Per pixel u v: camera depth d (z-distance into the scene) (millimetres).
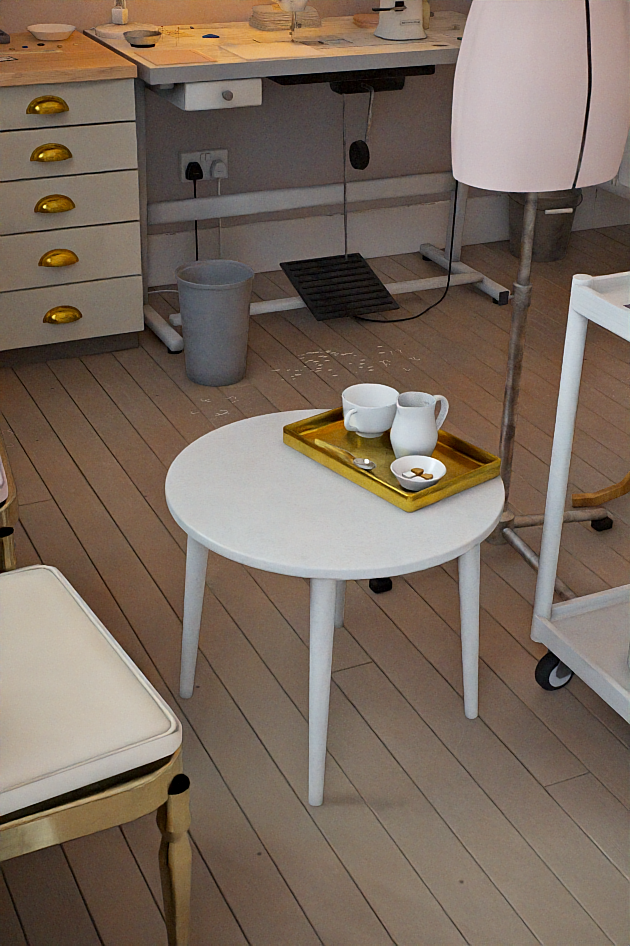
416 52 3452
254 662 2350
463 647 2160
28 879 1880
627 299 1973
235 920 1823
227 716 2214
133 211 3381
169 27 3679
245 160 4011
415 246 4387
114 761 1423
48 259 3322
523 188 2205
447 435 2131
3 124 3148
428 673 2332
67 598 1679
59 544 2692
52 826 1405
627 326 1868
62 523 2767
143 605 2503
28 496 2867
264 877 1893
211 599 2526
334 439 2157
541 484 2968
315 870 1908
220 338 3330
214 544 1875
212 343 3335
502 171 2190
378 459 2097
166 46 3426
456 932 1811
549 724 2214
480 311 3923
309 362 3555
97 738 1439
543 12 2091
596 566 2663
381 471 2061
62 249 3342
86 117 3225
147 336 3693
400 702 2258
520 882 1896
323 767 2002
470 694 2198
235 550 1854
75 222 3328
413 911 1843
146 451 3069
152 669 2325
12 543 1988
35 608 1646
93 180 3301
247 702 2248
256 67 3283
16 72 3092
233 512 1949
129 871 1898
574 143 2181
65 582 1725
